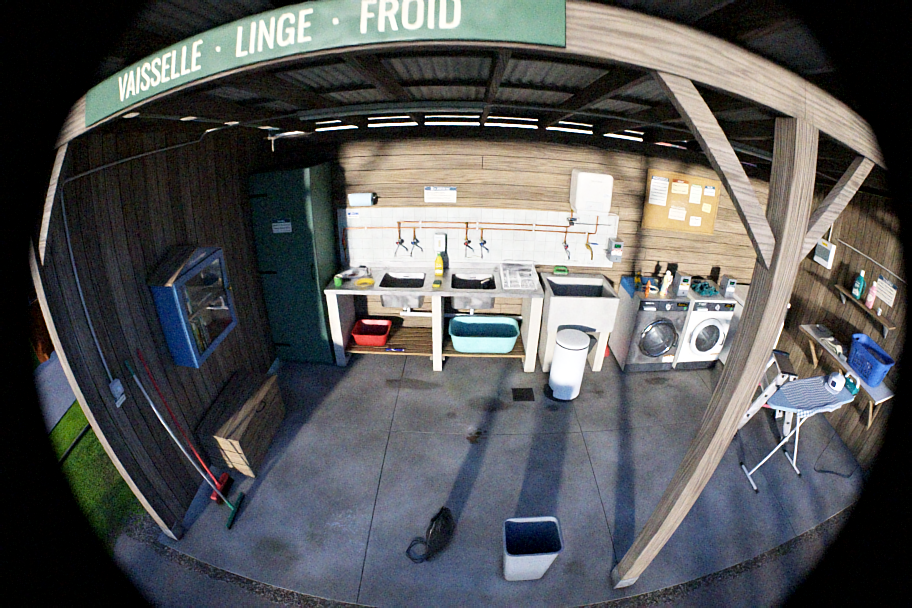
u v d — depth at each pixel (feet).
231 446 7.744
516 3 2.217
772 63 2.249
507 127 11.591
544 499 8.389
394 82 6.759
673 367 13.031
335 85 7.396
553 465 9.374
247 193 10.387
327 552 6.759
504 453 9.798
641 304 11.792
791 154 2.623
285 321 12.246
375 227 12.767
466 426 10.719
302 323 12.270
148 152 5.608
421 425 10.697
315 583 5.990
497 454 9.766
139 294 5.951
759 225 3.005
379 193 12.389
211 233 8.654
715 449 4.144
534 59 5.335
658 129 11.735
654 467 9.018
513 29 2.313
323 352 12.738
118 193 4.968
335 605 5.608
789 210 2.805
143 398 5.879
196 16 2.619
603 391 12.089
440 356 12.825
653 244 13.040
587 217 12.655
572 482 8.824
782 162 2.790
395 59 5.918
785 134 2.648
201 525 6.568
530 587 6.248
